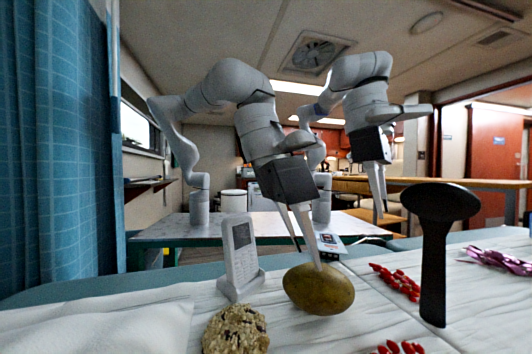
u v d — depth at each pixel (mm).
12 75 339
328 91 369
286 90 1568
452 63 1194
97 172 441
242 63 212
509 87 1234
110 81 441
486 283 261
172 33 940
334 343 169
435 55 1109
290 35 951
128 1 763
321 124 2775
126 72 1034
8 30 333
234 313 193
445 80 1418
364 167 243
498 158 1842
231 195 1883
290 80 1425
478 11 785
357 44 1017
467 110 1766
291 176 173
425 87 1538
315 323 191
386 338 174
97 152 442
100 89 461
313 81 1440
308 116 587
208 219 759
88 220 400
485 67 1239
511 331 182
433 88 1556
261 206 2411
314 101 1856
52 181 320
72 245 344
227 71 206
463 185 813
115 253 523
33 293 239
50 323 142
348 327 186
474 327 187
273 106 238
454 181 841
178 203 2484
